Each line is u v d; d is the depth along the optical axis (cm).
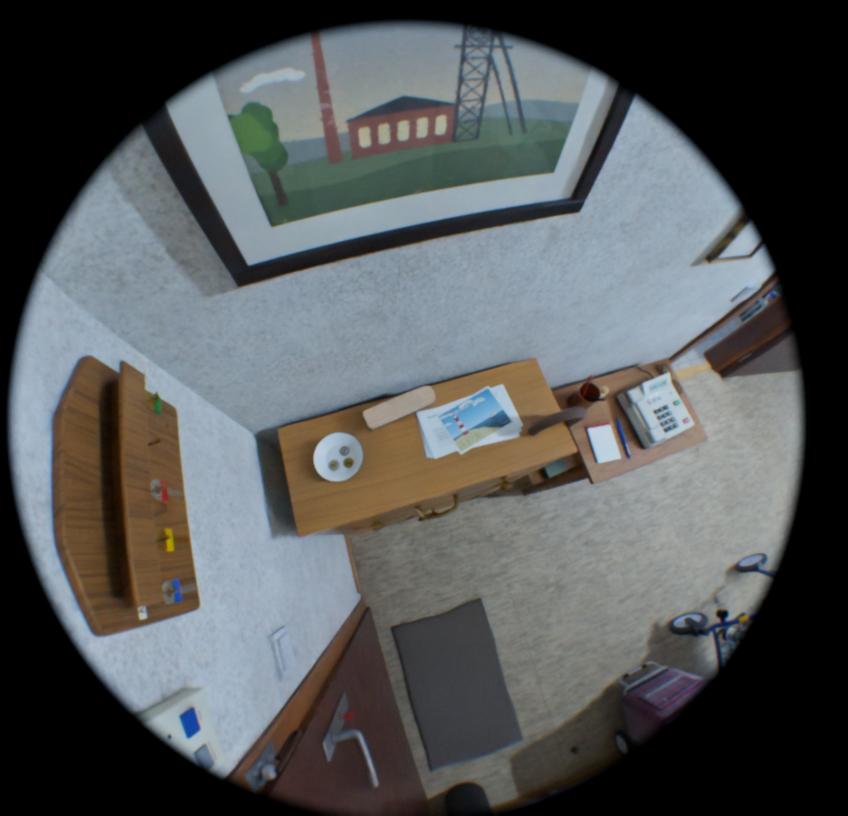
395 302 52.2
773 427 189.4
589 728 142.4
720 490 177.7
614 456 108.0
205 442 57.6
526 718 145.2
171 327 42.3
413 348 67.1
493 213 38.9
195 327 43.9
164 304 38.5
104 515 29.4
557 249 50.9
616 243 52.9
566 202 39.9
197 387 57.0
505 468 76.3
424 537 171.4
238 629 49.7
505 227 43.8
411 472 75.9
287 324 49.5
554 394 115.4
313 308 48.0
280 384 64.8
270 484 84.8
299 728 53.3
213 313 42.7
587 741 140.3
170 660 33.2
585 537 171.1
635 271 62.8
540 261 52.6
